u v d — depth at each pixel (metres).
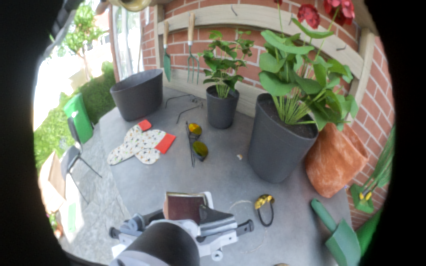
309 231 0.123
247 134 0.362
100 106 1.714
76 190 0.509
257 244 0.135
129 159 0.245
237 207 0.192
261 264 0.106
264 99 0.270
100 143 1.261
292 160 0.169
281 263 0.096
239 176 0.247
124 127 0.344
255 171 0.251
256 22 0.274
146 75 0.529
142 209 0.163
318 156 0.193
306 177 0.228
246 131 0.373
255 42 0.356
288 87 0.110
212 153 0.296
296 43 0.266
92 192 0.654
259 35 0.334
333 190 0.141
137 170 0.227
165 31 0.426
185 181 0.229
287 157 0.169
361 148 0.094
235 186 0.228
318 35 0.063
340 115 0.065
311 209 0.158
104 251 0.310
